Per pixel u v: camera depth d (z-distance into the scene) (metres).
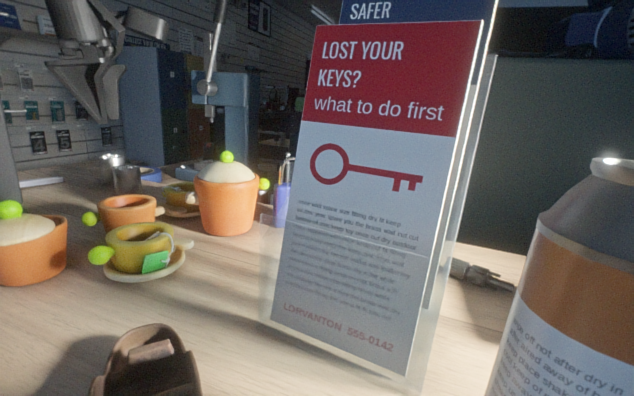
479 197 0.509
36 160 2.239
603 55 0.619
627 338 0.082
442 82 0.178
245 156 0.753
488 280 0.300
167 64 2.582
